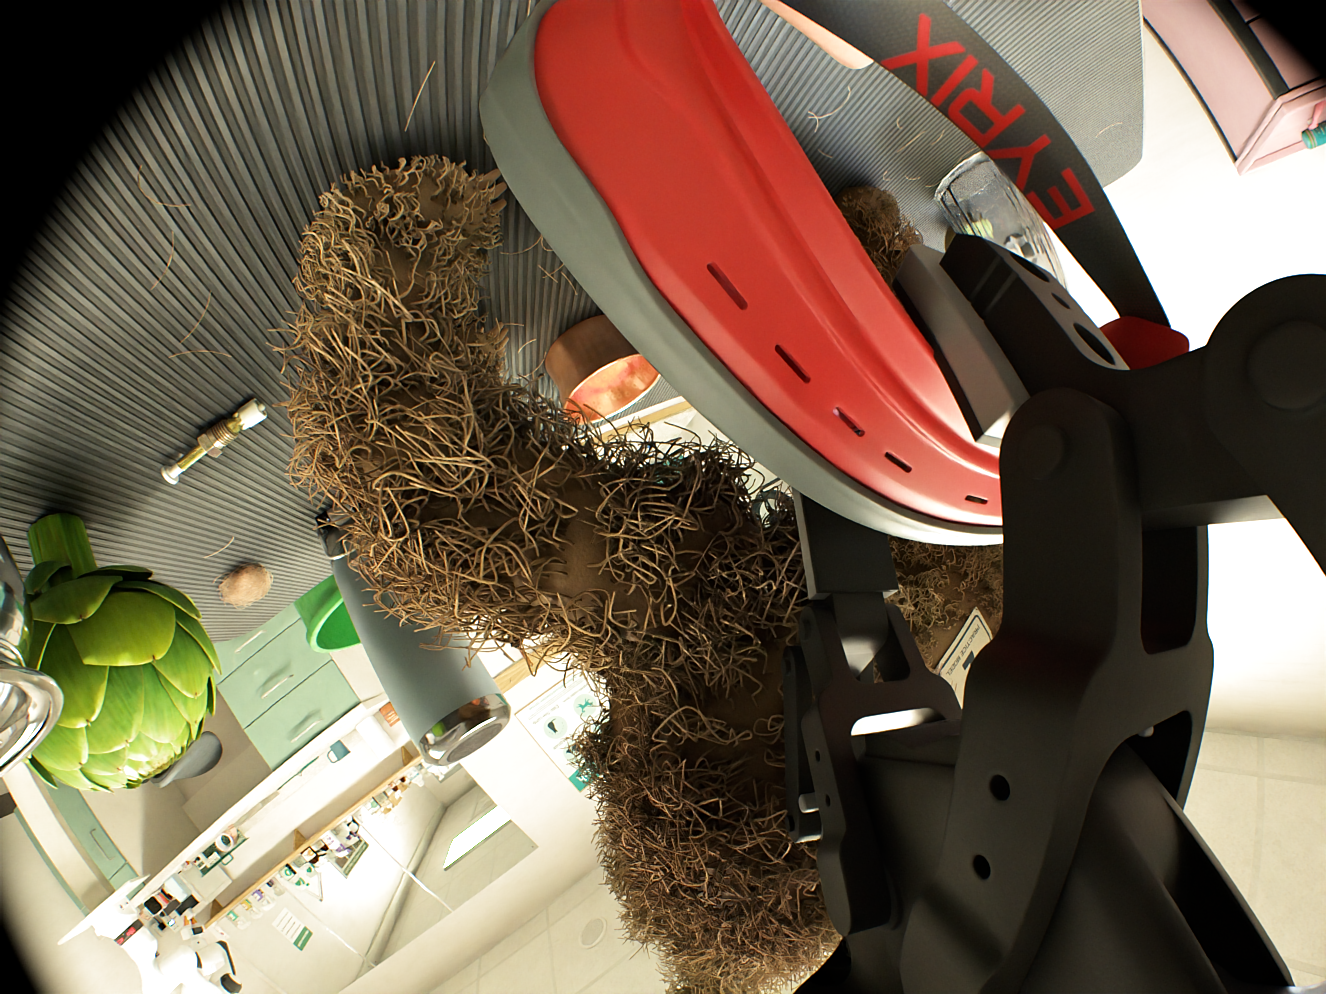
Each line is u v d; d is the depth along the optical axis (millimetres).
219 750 924
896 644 84
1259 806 528
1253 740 662
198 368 67
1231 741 724
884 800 56
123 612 54
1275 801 496
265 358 92
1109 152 174
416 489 83
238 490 133
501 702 255
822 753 68
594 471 108
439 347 90
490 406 97
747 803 117
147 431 62
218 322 62
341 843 1320
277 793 1179
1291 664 531
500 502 97
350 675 1169
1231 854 513
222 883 889
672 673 126
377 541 76
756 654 130
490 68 52
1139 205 386
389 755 1567
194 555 131
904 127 144
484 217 100
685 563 120
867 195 193
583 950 1487
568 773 2037
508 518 99
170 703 72
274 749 937
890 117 134
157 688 67
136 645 57
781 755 127
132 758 53
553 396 321
